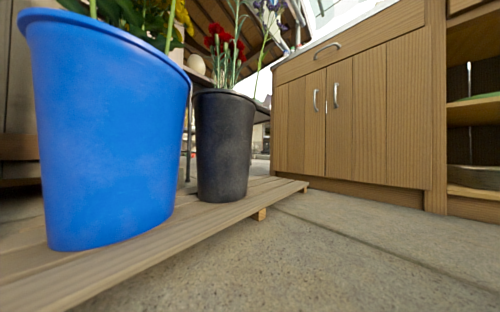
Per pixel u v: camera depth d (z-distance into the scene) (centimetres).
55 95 16.4
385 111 49.8
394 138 47.9
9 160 36.9
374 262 22.3
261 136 754.3
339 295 16.9
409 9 46.3
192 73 76.4
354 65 57.0
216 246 25.2
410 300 16.5
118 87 18.5
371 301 16.3
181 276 19.0
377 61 51.8
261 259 22.4
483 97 40.8
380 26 51.5
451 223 36.2
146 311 14.7
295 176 78.1
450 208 41.2
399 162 46.9
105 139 18.1
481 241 28.6
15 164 37.6
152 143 22.2
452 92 71.3
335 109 61.6
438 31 42.9
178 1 30.9
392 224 34.9
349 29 58.7
